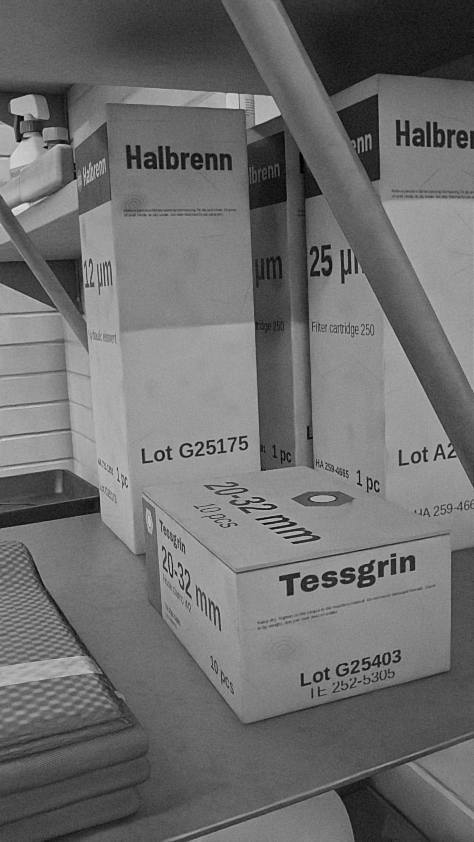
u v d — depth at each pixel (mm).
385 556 294
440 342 211
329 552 285
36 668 263
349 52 482
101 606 397
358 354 442
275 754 263
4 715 233
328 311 468
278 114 747
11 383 1615
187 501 362
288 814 535
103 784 228
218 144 459
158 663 333
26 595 336
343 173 193
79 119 1369
